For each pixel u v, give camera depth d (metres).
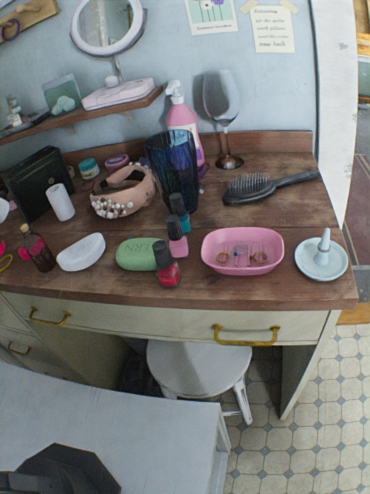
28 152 0.824
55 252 0.552
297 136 0.642
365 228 1.584
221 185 0.614
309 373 0.593
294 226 0.484
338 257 0.408
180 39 0.537
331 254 0.415
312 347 0.537
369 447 0.743
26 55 0.583
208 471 0.365
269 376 1.100
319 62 0.493
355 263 1.415
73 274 0.495
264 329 0.480
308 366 0.566
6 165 0.873
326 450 0.800
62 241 0.574
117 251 0.476
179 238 0.451
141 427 0.441
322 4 0.388
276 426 0.933
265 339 0.504
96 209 0.592
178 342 0.809
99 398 0.492
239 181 0.556
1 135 0.637
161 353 0.791
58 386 0.519
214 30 0.508
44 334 0.744
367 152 2.270
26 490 0.223
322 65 0.496
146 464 0.387
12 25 0.493
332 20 0.409
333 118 0.580
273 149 0.682
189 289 0.428
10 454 0.398
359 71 3.100
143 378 1.196
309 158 0.646
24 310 0.623
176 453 0.397
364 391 0.928
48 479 0.270
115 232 0.560
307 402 0.974
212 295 0.413
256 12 0.456
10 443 0.418
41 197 0.651
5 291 0.535
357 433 0.807
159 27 0.520
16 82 0.645
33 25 0.516
